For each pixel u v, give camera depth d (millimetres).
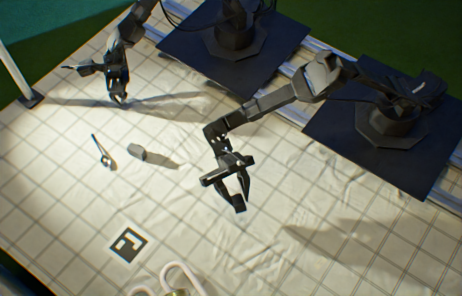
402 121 1291
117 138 1418
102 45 1618
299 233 1256
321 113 1407
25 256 1229
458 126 1379
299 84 1125
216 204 1302
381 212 1288
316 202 1304
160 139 1416
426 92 1378
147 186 1332
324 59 1098
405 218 1278
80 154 1389
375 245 1239
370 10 2849
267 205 1299
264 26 1599
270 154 1386
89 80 1537
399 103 1239
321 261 1216
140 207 1298
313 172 1353
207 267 1209
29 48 2700
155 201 1308
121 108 1476
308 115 1410
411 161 1318
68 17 2831
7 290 1082
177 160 1377
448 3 2871
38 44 2716
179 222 1274
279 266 1210
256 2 1583
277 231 1259
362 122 1378
